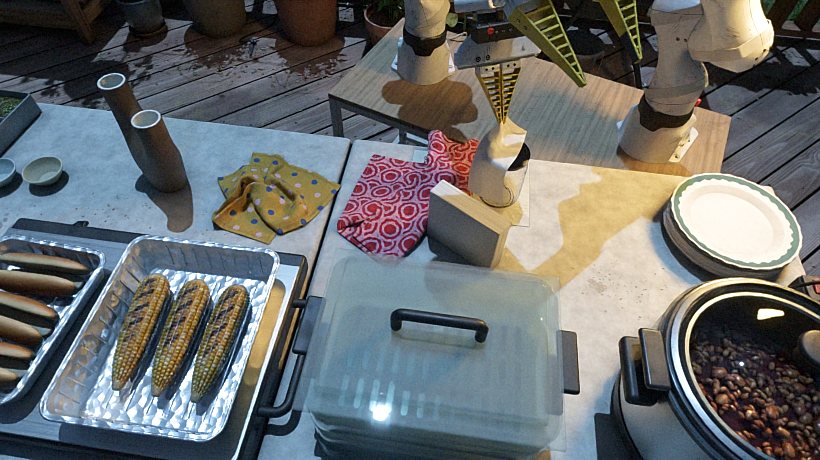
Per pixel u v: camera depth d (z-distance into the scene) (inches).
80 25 99.05
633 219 40.35
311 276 37.50
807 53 105.58
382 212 39.06
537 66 60.19
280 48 103.19
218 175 42.38
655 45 106.03
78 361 28.16
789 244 36.57
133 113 37.84
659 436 25.61
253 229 38.94
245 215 39.78
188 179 42.05
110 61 99.57
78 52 101.15
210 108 91.72
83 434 27.58
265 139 45.07
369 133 88.54
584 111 55.43
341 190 41.67
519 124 53.96
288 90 95.29
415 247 38.33
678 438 24.25
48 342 29.05
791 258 35.69
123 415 28.21
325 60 101.02
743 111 93.93
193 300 30.58
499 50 34.47
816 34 104.82
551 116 54.83
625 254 38.30
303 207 39.70
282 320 31.96
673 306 26.97
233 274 33.73
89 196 40.76
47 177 41.74
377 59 60.45
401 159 43.89
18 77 96.34
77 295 32.66
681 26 41.73
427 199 39.51
